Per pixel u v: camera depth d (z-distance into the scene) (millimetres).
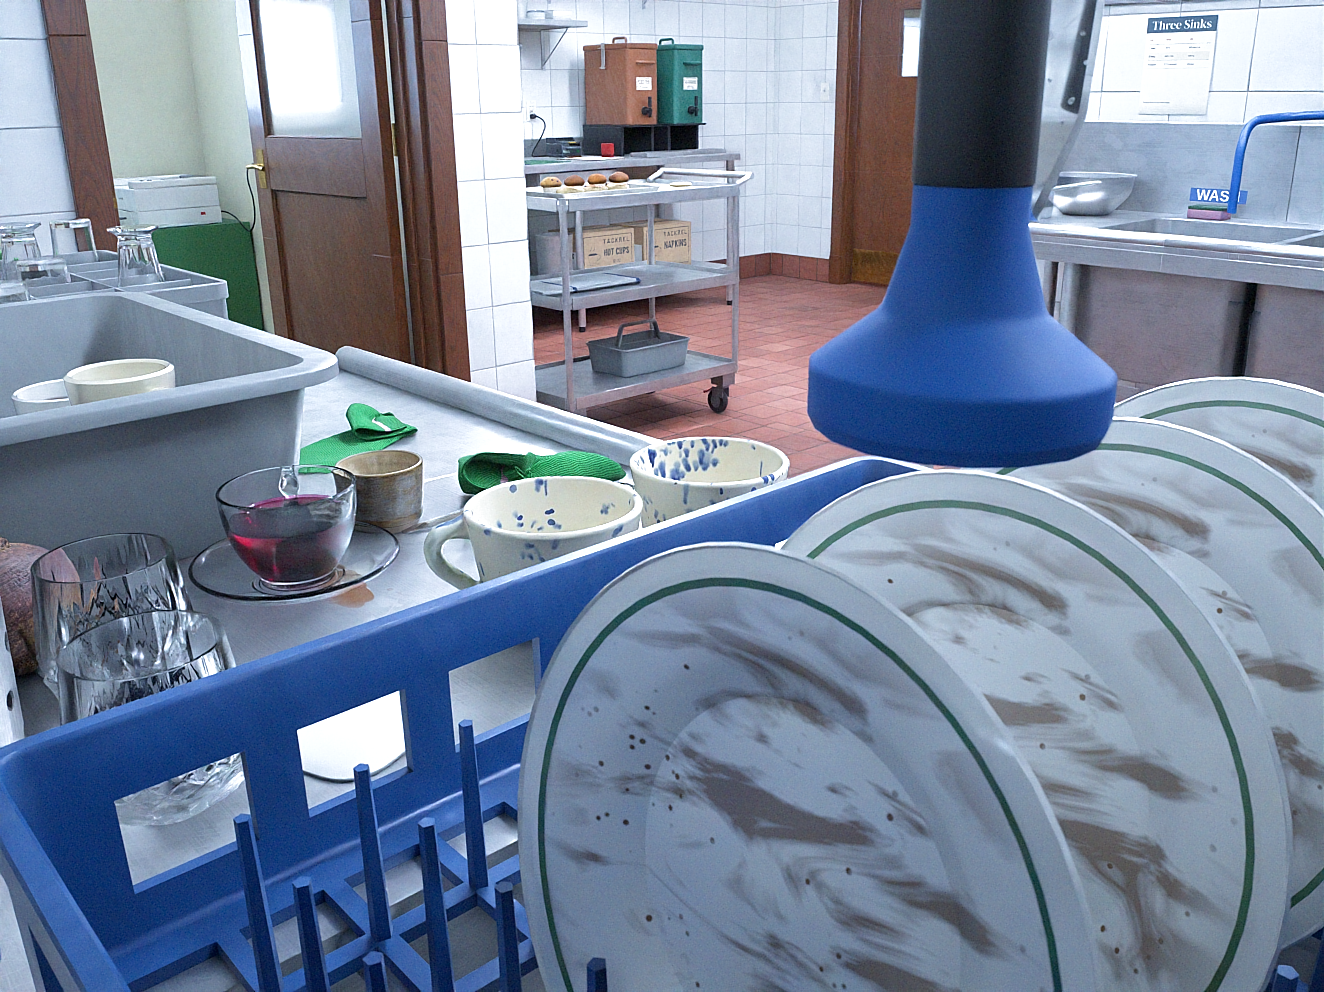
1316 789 359
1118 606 313
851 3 7005
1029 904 238
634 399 4767
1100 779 332
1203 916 299
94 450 732
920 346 259
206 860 441
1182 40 2962
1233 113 2914
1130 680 316
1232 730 289
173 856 487
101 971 283
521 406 1114
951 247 259
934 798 261
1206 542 386
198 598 743
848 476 668
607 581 553
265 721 442
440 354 3612
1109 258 2480
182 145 5130
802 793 301
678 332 6113
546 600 528
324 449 1050
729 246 6756
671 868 340
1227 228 2834
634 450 989
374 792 487
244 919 440
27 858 326
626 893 349
